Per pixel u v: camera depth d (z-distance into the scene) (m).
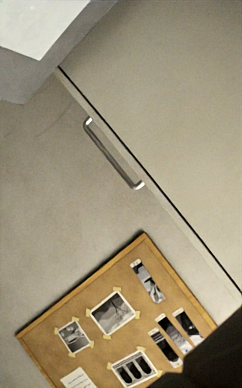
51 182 1.446
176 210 0.622
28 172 1.493
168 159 0.616
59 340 1.473
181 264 1.240
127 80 0.638
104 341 1.380
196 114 0.590
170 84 0.605
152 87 0.619
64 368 1.474
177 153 0.609
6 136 1.534
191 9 0.578
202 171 0.593
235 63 0.556
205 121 0.585
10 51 0.536
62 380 1.483
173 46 0.598
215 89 0.573
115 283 1.342
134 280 1.308
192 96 0.591
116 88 0.648
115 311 1.348
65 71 0.692
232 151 0.569
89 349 1.412
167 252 1.259
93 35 0.661
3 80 0.585
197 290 1.220
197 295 1.221
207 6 0.566
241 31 0.546
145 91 0.625
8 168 1.538
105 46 0.652
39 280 1.506
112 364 1.369
